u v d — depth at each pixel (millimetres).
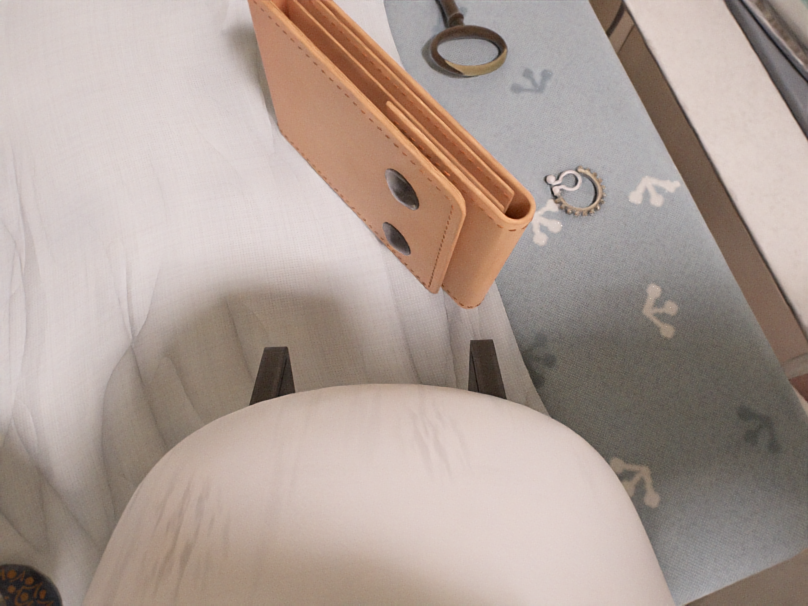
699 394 231
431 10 277
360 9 272
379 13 272
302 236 241
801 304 263
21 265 233
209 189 245
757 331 242
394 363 228
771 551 218
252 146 252
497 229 165
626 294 242
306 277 237
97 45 262
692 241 249
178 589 61
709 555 215
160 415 219
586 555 66
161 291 232
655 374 233
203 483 73
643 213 252
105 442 216
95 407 219
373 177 199
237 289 234
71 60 259
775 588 328
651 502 219
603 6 711
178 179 246
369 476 68
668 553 215
